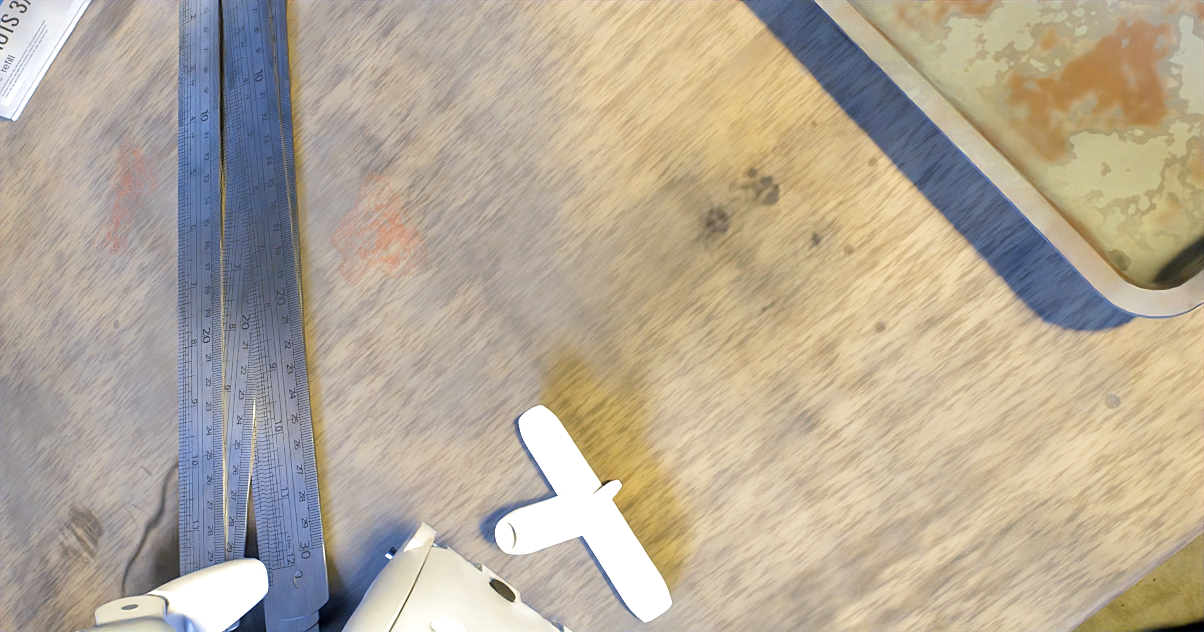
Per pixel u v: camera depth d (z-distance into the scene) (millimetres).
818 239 301
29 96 485
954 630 268
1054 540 261
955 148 289
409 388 358
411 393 357
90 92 466
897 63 272
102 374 429
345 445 366
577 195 341
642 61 339
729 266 313
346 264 380
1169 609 1000
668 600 295
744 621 293
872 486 283
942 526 274
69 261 452
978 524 270
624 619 308
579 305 334
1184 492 250
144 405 415
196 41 435
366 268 376
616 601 311
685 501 306
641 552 300
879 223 295
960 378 278
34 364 451
